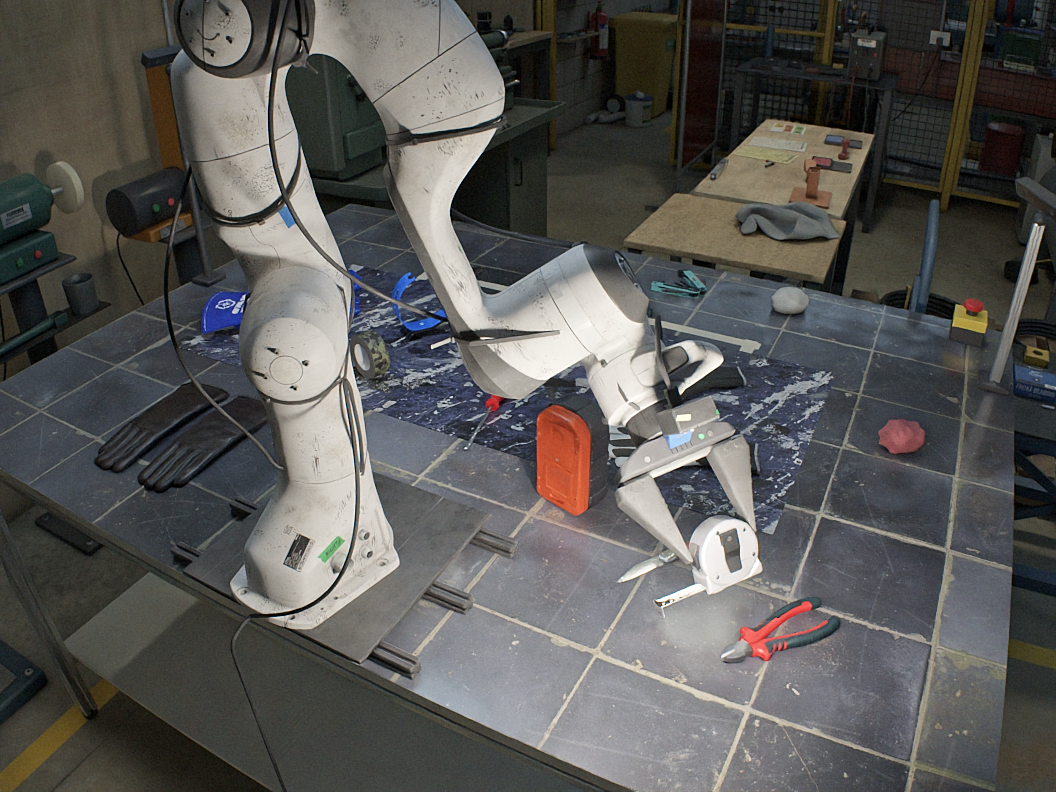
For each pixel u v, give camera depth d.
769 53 4.733
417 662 0.885
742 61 5.229
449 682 0.884
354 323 1.642
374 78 0.643
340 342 0.801
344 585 0.966
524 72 5.773
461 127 0.656
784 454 1.238
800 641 0.906
